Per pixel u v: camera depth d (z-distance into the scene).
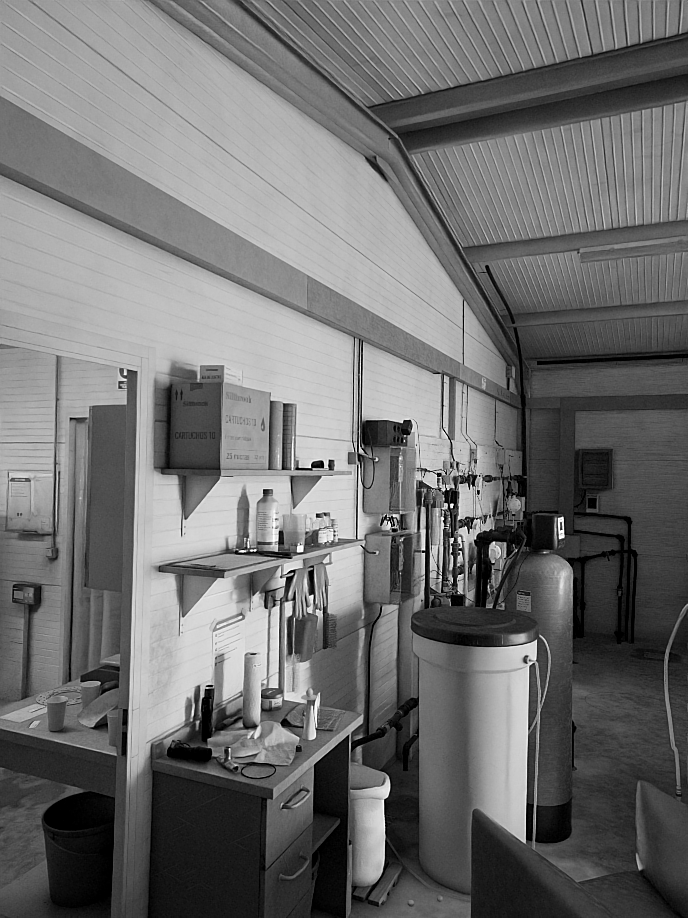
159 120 2.136
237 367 2.541
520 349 6.731
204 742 2.269
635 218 4.575
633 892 2.127
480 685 2.874
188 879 2.076
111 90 1.951
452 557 5.005
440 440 4.689
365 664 3.714
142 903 2.115
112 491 2.260
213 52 2.392
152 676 2.135
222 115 2.441
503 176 4.209
